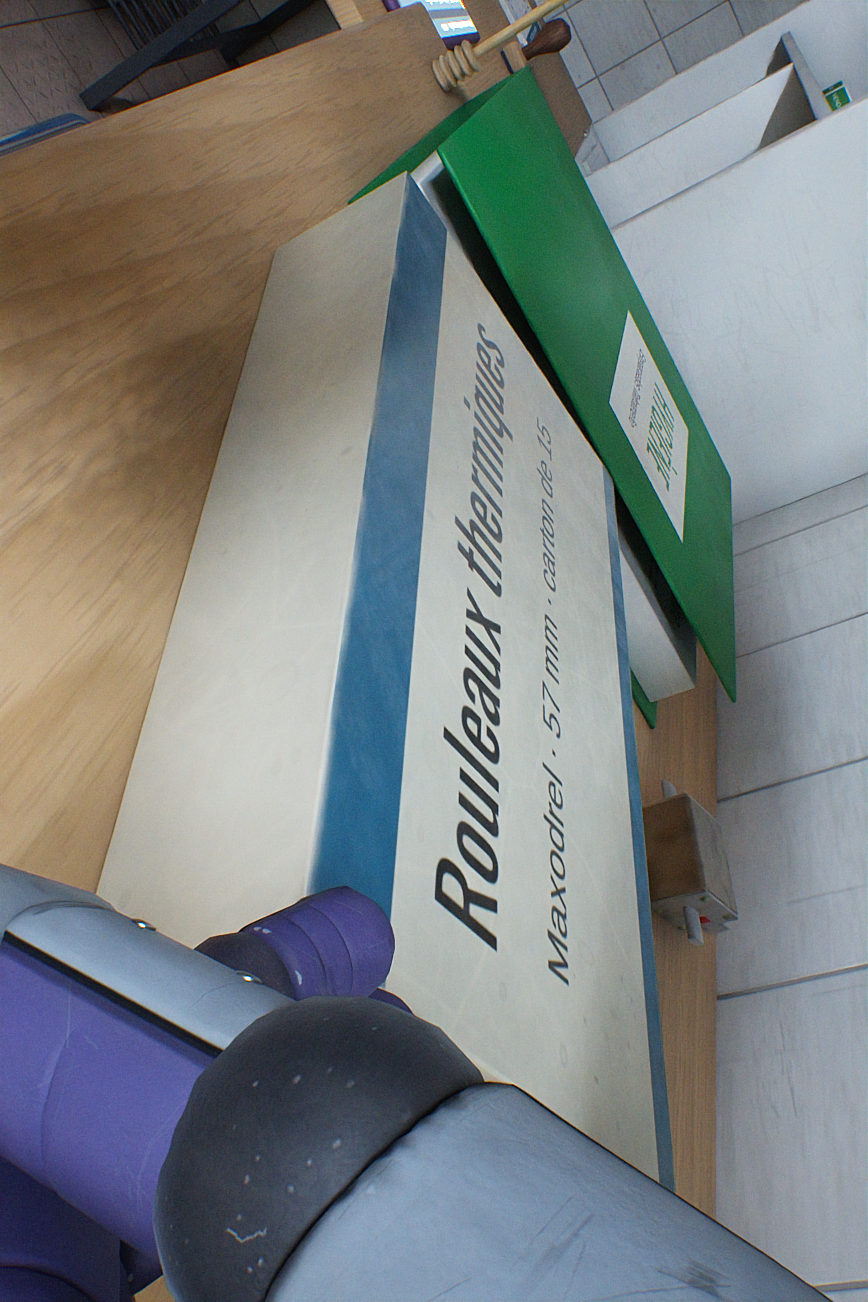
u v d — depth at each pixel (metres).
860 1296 0.430
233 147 0.437
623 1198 0.068
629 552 0.608
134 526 0.306
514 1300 0.061
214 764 0.254
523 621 0.356
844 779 0.665
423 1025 0.081
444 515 0.332
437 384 0.363
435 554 0.317
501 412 0.408
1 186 0.307
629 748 0.402
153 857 0.246
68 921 0.091
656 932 0.537
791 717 0.737
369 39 0.630
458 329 0.399
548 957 0.291
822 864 0.620
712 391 0.936
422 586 0.302
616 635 0.434
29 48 1.957
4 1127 0.084
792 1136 0.498
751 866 0.646
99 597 0.285
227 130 0.438
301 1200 0.070
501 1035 0.257
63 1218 0.090
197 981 0.085
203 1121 0.074
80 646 0.273
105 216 0.345
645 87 2.538
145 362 0.337
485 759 0.299
